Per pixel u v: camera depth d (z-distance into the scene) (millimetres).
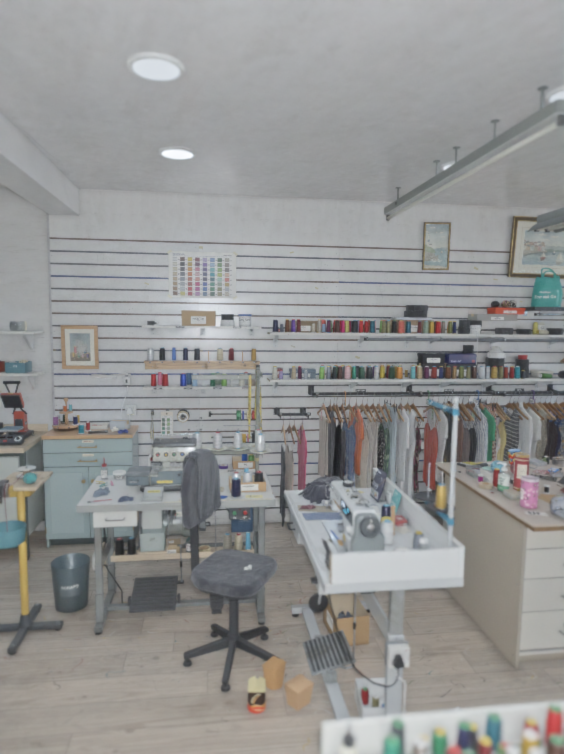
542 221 3396
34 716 2472
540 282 4831
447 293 4855
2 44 2054
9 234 4343
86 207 4381
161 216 4465
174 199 4464
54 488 4214
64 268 4408
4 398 4117
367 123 2834
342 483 2701
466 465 3654
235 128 2933
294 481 4852
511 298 4940
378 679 2613
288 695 2553
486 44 2011
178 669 2815
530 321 4988
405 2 1752
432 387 4930
